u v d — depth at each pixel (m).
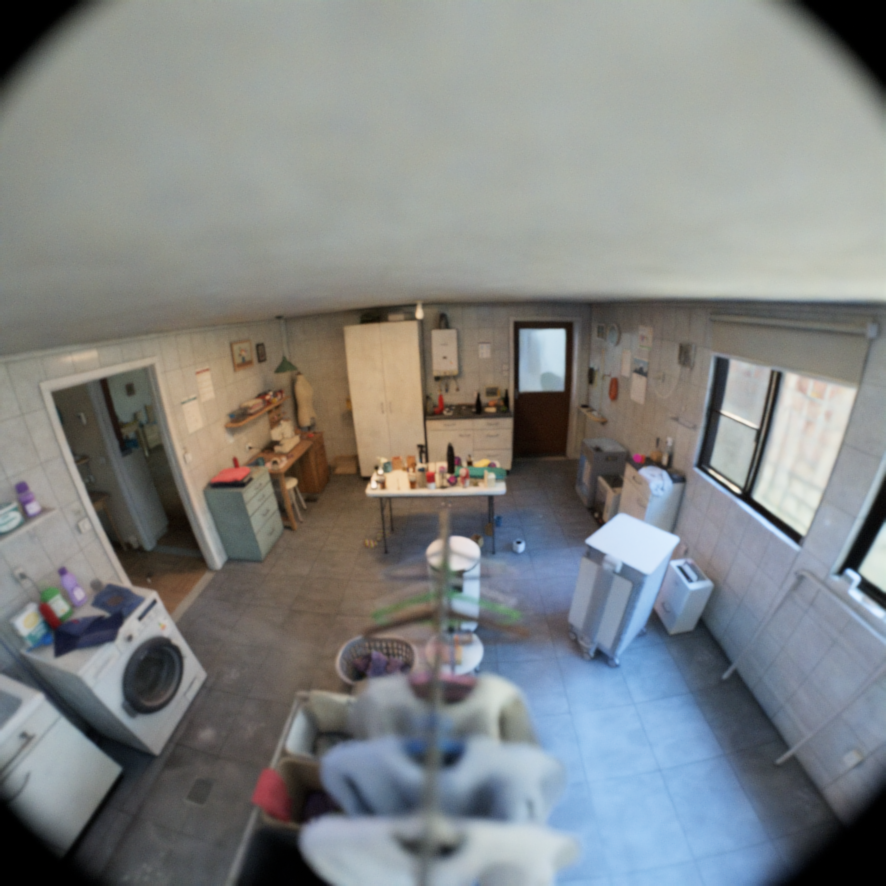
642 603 1.784
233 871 0.577
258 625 2.365
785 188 0.224
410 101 0.168
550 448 5.223
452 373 4.535
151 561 3.000
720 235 0.425
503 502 4.072
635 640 2.070
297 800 0.936
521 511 3.858
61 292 0.440
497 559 3.109
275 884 0.662
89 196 0.191
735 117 0.147
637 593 1.667
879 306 0.881
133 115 0.125
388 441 4.502
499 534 3.478
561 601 2.538
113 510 3.014
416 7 0.096
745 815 0.948
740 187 0.246
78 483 1.593
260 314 2.546
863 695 0.867
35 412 1.335
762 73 0.107
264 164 0.225
